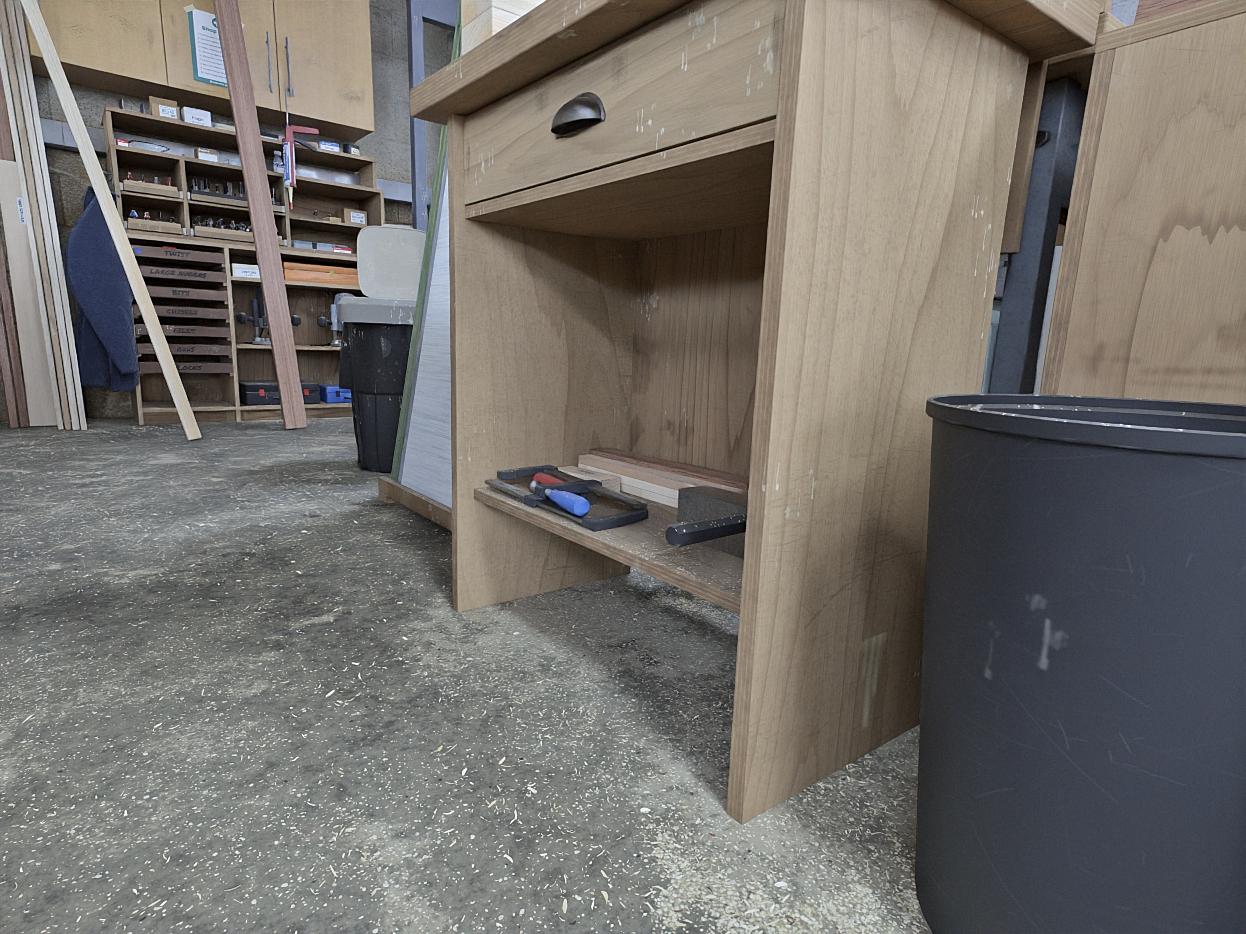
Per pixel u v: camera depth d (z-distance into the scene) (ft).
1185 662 1.365
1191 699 1.373
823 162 2.041
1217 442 1.258
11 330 10.130
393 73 13.393
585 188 2.823
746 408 3.769
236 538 5.307
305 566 4.732
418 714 2.950
